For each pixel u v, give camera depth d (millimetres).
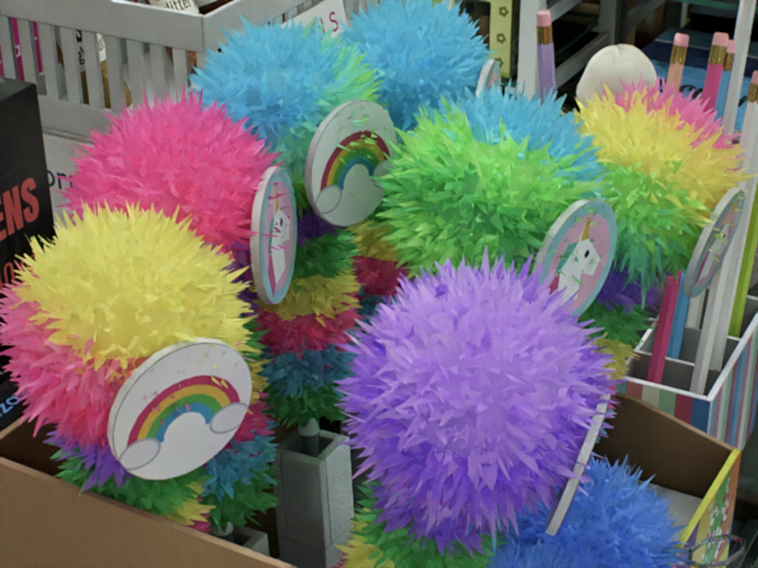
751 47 1940
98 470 487
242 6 764
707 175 603
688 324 792
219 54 563
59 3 781
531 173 529
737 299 778
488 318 456
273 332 616
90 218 476
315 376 620
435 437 453
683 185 597
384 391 465
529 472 451
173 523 471
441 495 464
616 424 676
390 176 548
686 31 1997
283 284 545
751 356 764
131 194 510
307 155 554
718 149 610
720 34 704
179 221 507
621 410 672
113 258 454
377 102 581
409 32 639
